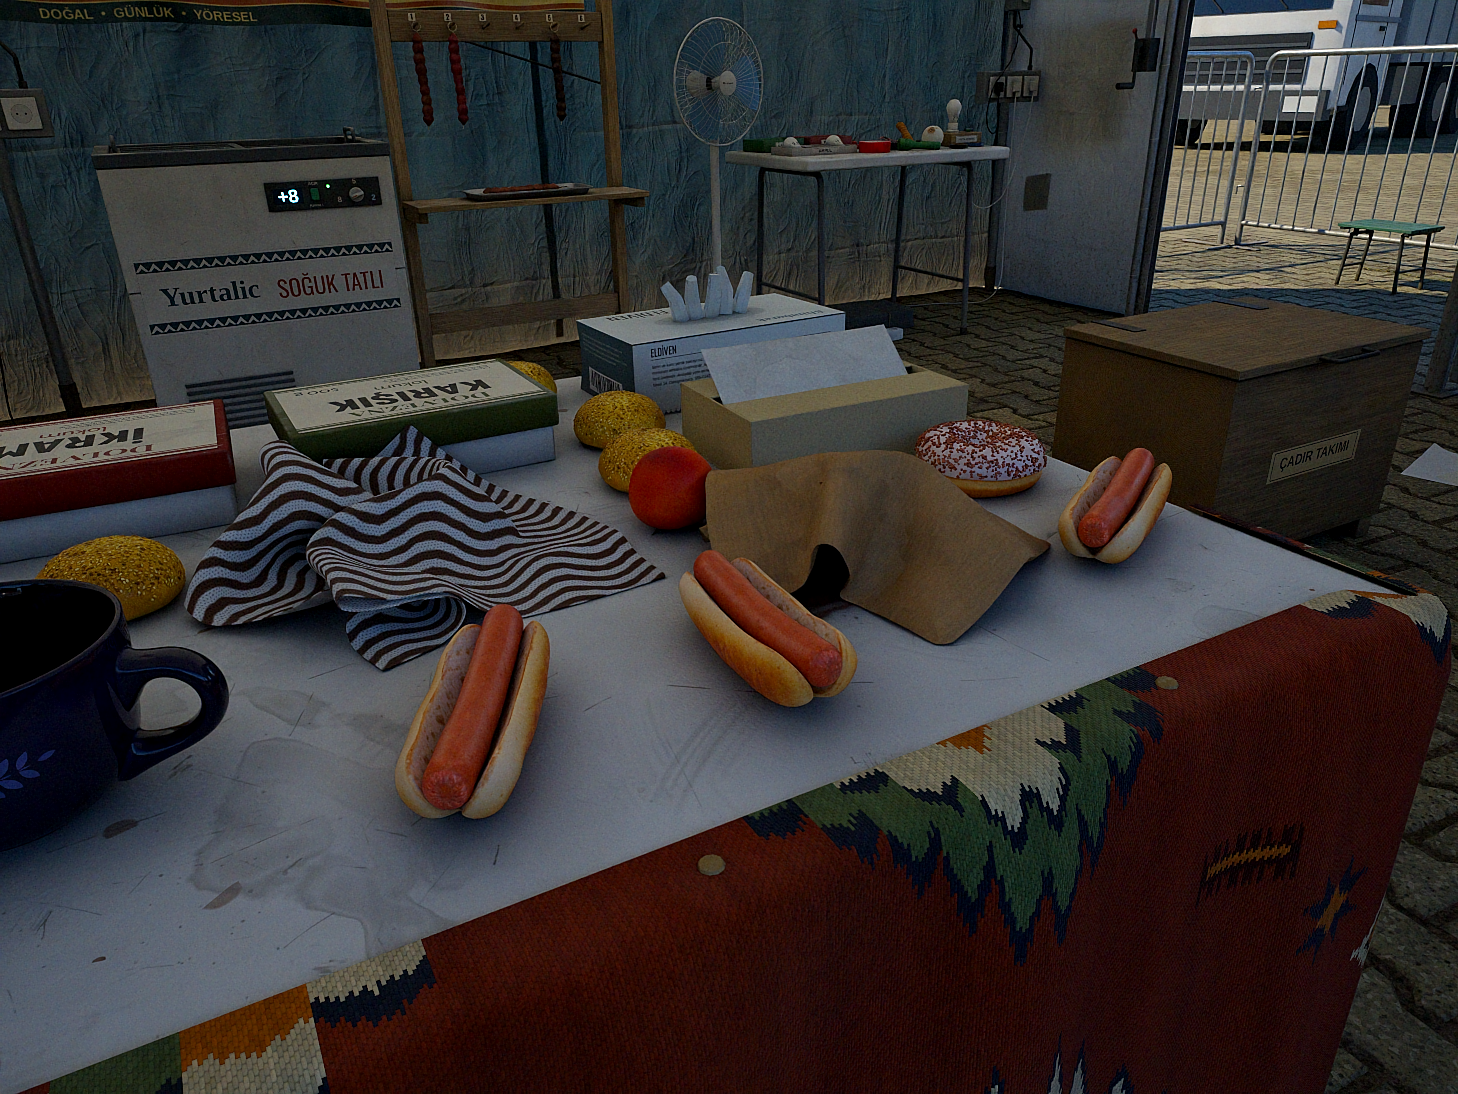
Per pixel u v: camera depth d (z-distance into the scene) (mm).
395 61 3557
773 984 361
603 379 903
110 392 3497
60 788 373
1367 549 2334
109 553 549
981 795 404
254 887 368
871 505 564
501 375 805
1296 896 532
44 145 3181
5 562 625
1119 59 4267
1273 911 533
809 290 4716
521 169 3906
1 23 3018
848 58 4407
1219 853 505
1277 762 494
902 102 4617
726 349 774
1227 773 480
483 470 752
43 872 377
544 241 4053
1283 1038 571
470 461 744
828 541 521
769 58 4231
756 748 438
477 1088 320
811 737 445
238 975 331
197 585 553
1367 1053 1143
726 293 931
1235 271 5569
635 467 643
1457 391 3445
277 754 441
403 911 356
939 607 528
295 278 2858
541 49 3796
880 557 570
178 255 2702
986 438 723
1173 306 4770
